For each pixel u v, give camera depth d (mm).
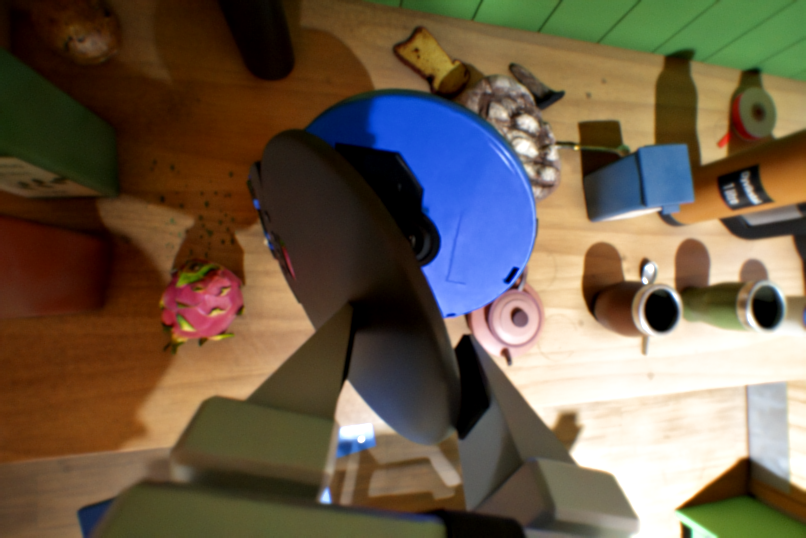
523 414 84
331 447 52
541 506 60
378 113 122
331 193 79
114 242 356
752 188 401
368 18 425
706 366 540
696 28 476
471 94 365
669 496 1627
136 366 358
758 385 1697
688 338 533
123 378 356
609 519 61
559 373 477
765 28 478
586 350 489
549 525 59
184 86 375
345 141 133
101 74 357
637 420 1593
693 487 1662
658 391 517
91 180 315
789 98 597
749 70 571
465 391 99
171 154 370
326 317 136
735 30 481
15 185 298
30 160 257
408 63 428
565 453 77
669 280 526
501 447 78
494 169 129
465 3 428
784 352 581
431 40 434
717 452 1702
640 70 522
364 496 1291
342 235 82
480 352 105
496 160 126
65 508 1074
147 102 366
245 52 354
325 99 410
